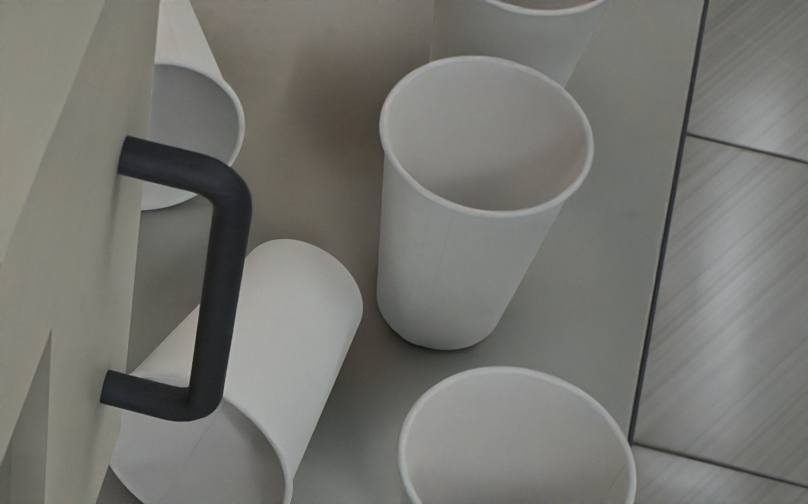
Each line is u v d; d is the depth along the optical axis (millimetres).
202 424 941
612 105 1063
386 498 929
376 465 938
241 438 940
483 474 874
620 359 975
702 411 2018
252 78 1063
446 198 980
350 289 928
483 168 962
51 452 649
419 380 965
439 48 999
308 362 889
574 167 906
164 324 977
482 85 928
